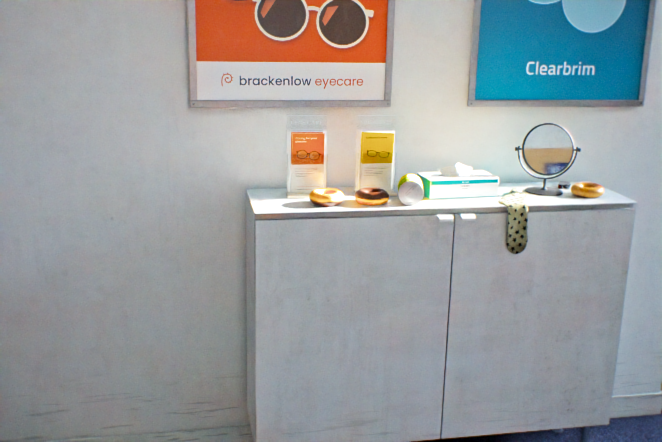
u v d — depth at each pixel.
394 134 2.523
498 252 2.466
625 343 3.019
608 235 2.526
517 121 2.700
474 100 2.636
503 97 2.658
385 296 2.431
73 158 2.449
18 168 2.425
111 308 2.595
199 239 2.592
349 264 2.380
